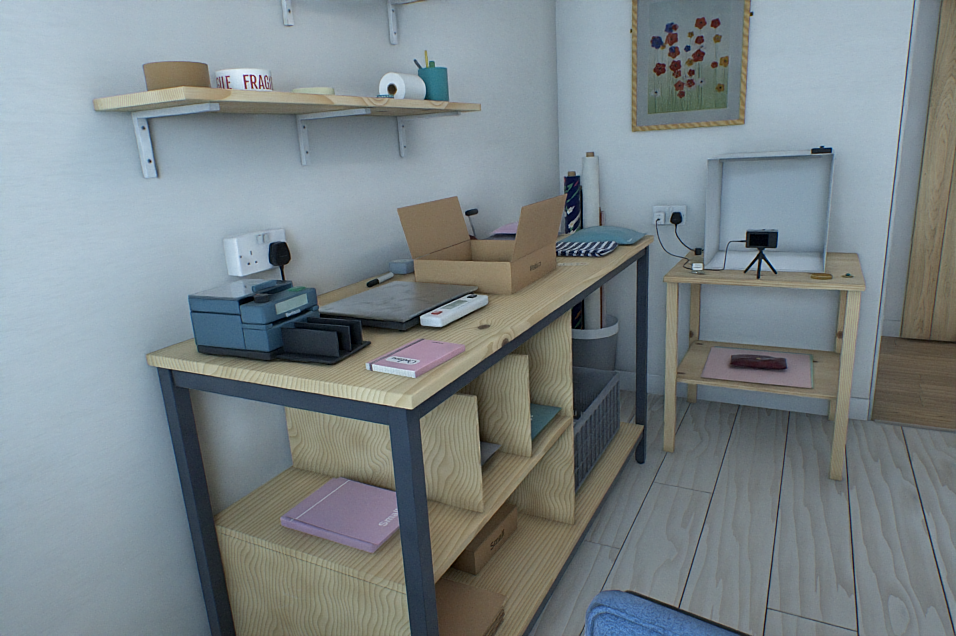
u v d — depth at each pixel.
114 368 1.178
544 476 1.855
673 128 2.810
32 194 1.033
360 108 1.442
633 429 2.429
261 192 1.458
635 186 2.971
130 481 1.223
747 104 2.667
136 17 1.166
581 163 3.062
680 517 2.151
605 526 2.127
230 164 1.376
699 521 2.123
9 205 1.005
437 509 1.349
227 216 1.379
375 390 0.972
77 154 1.091
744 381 2.442
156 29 1.202
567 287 1.565
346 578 1.189
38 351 1.059
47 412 1.078
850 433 2.660
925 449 2.496
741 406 2.981
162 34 1.214
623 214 3.032
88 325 1.129
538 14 2.761
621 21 2.812
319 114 1.499
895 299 3.764
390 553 1.212
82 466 1.138
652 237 2.273
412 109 1.608
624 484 2.376
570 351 1.714
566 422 1.729
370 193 1.814
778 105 2.615
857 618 1.674
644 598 0.548
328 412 1.051
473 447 1.291
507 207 2.626
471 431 1.283
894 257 3.711
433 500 1.381
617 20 2.818
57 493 1.103
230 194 1.382
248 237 1.383
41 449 1.074
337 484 1.422
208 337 1.175
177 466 1.288
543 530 1.834
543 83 2.865
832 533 2.019
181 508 1.329
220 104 1.127
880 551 1.922
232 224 1.392
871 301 2.643
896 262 3.713
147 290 1.225
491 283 1.537
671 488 2.330
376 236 1.854
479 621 1.415
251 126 1.419
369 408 1.005
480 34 2.317
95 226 1.127
